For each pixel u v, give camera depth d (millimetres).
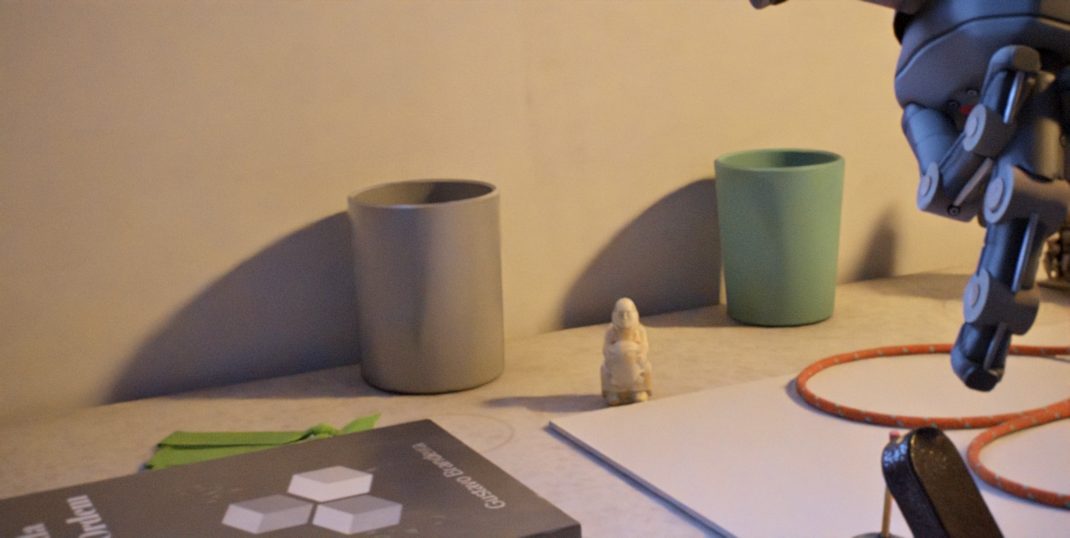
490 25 816
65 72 729
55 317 745
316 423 712
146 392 770
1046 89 442
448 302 737
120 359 762
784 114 903
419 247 730
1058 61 449
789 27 895
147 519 557
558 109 841
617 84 854
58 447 693
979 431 656
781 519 572
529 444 673
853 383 727
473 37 813
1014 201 427
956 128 488
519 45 825
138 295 761
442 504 560
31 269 737
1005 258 430
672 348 808
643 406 706
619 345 709
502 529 535
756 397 713
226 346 784
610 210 864
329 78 784
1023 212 429
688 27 867
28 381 745
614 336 717
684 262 890
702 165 885
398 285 736
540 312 856
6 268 732
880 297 893
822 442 651
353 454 615
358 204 740
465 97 817
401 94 801
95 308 753
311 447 625
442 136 815
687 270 892
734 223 836
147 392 770
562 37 835
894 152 941
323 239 796
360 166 798
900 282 926
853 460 628
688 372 766
